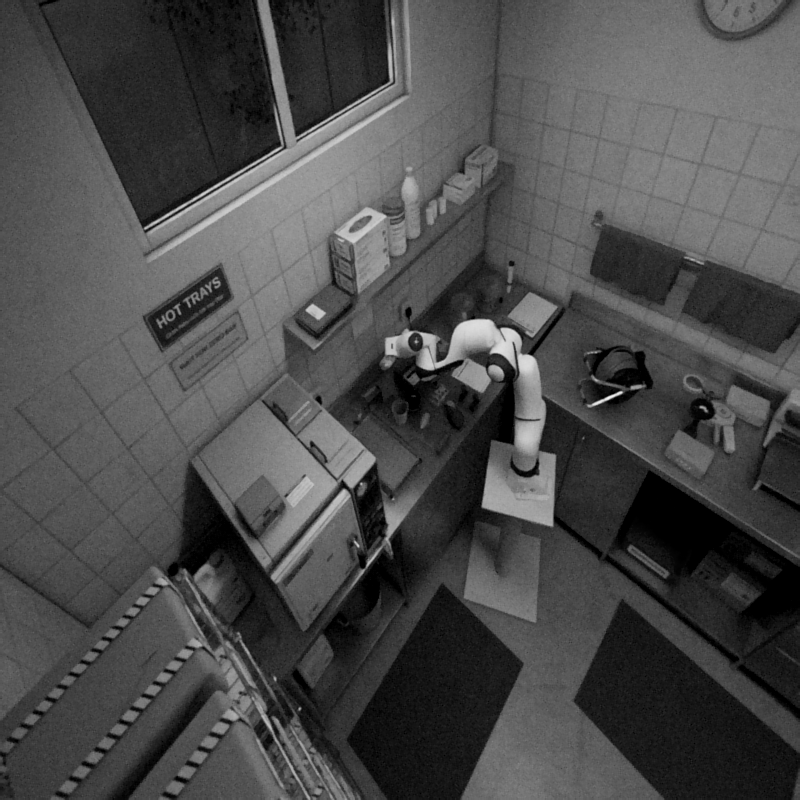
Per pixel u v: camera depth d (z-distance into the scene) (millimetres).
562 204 2313
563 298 2594
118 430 1402
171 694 675
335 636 2405
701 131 1731
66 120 1021
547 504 1969
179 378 1495
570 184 2227
